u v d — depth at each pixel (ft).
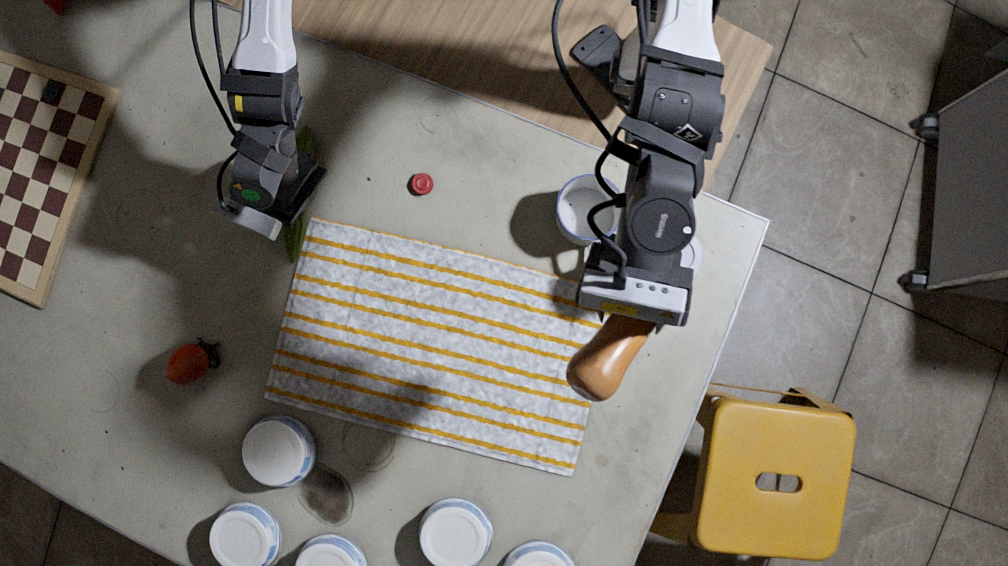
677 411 4.056
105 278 4.107
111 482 4.010
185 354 3.871
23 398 4.047
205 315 4.092
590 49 4.306
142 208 4.141
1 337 4.076
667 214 2.354
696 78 2.452
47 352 4.070
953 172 6.042
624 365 2.964
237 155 3.293
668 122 2.454
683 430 4.048
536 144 4.174
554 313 4.085
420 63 4.330
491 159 4.167
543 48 4.339
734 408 5.002
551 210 4.144
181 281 4.107
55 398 4.048
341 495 4.012
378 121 4.183
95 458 4.021
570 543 3.996
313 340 4.069
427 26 4.349
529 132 4.180
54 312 4.090
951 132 6.139
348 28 4.348
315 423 4.046
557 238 4.132
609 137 2.567
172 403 4.051
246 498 4.009
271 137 3.342
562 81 4.323
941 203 6.198
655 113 2.442
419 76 4.324
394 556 3.987
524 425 4.035
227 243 4.125
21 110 4.157
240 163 3.275
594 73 4.294
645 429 4.048
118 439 4.031
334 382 4.051
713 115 2.427
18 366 4.062
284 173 3.456
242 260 4.118
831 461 4.974
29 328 4.081
